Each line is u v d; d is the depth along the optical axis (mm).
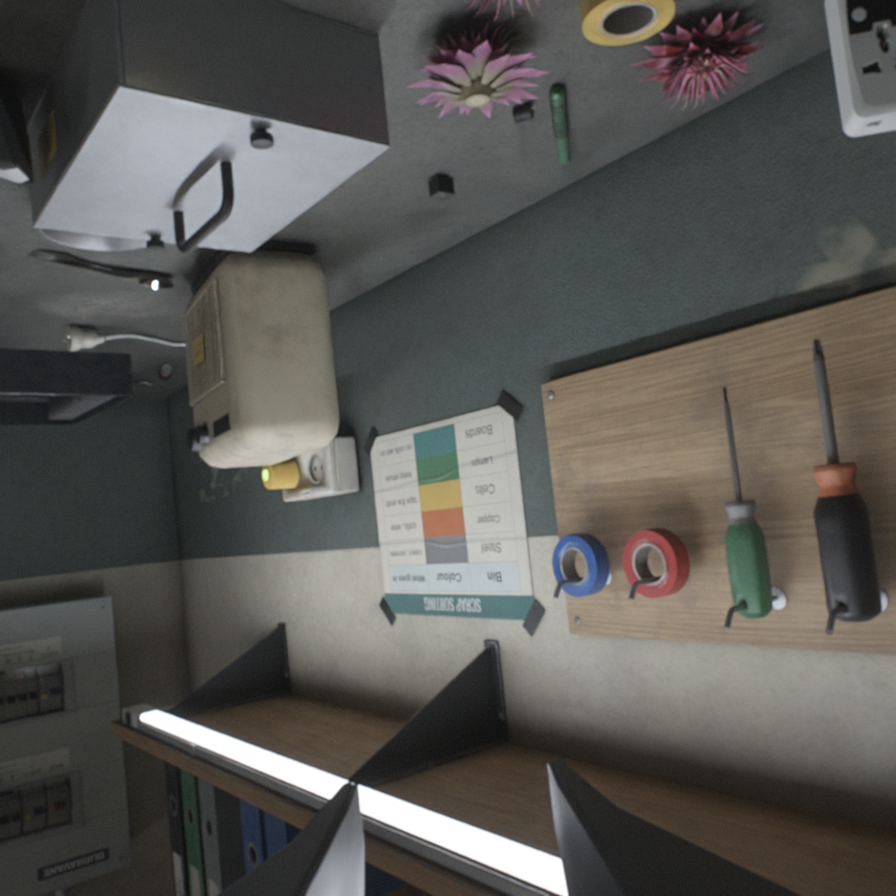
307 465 1209
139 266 947
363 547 1188
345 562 1230
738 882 98
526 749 918
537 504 902
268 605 1442
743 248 696
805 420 645
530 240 897
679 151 743
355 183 782
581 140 742
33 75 551
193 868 1056
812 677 661
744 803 695
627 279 794
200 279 991
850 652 636
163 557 1768
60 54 531
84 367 1311
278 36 500
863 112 518
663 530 719
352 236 925
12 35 506
